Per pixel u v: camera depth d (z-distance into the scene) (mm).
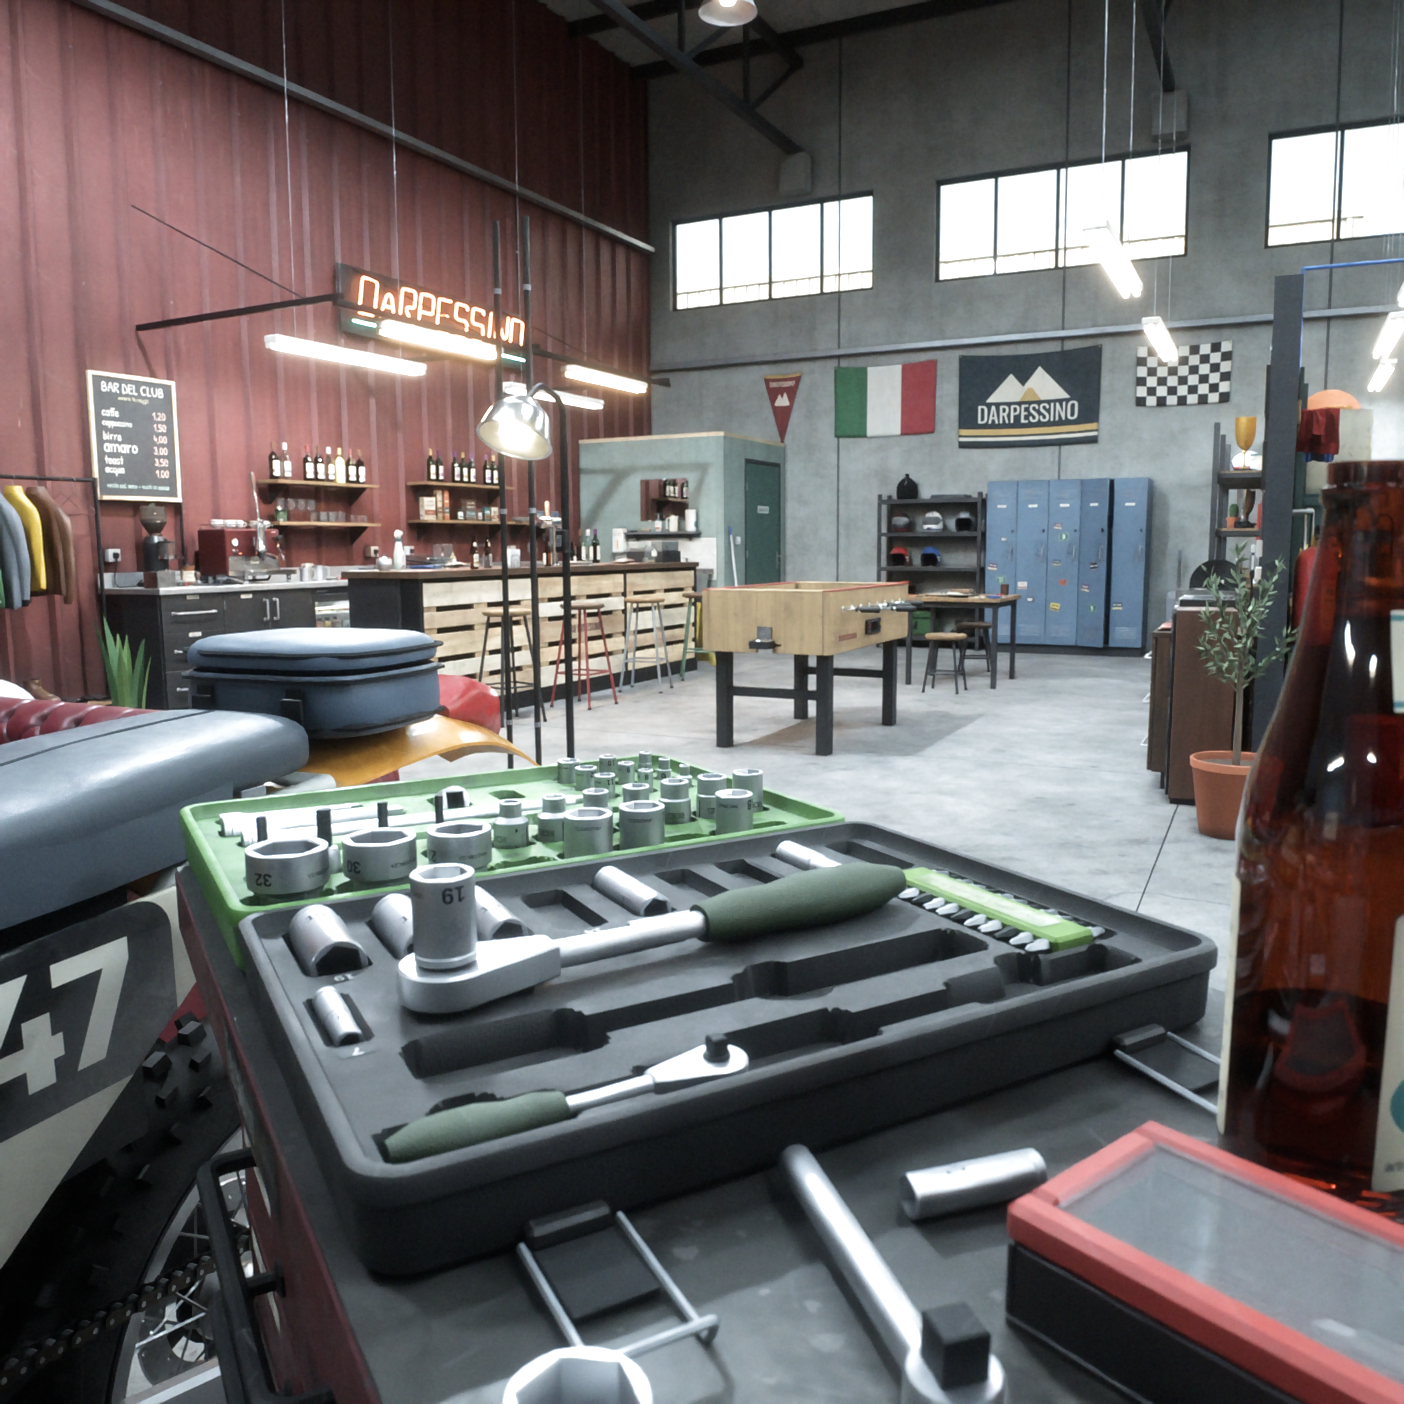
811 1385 299
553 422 12128
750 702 8274
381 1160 358
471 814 819
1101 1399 292
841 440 12965
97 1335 910
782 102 12787
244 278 8439
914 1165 408
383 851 625
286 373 8904
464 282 10757
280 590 8149
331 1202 386
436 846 652
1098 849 4227
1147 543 11311
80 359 7342
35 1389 873
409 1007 465
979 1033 444
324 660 1097
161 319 7873
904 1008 485
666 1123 376
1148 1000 497
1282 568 4514
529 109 11432
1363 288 10448
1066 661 11002
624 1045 441
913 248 12321
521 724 7326
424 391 10312
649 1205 384
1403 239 10252
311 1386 544
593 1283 335
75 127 7168
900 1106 431
